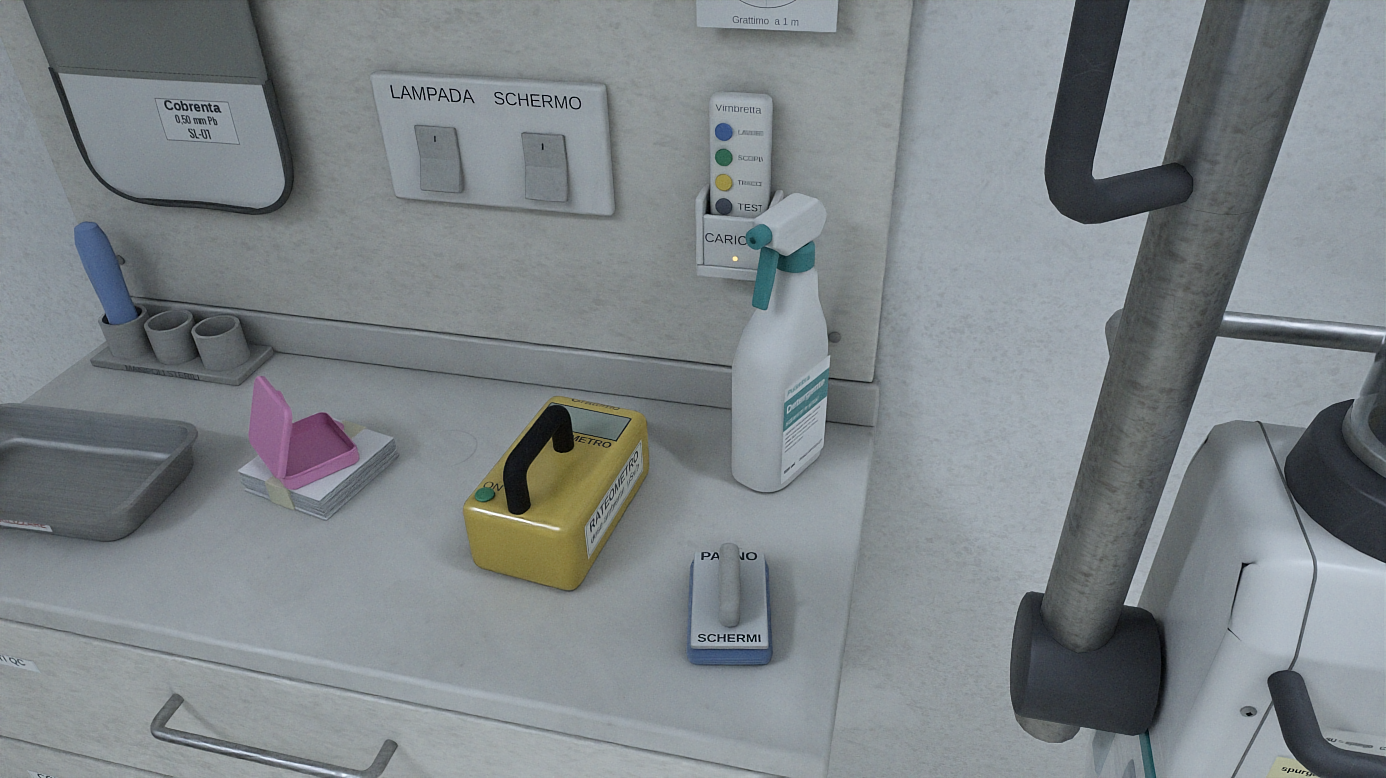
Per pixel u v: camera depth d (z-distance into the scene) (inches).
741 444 33.75
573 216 35.49
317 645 29.12
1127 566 18.02
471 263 37.73
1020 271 33.41
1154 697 19.04
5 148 40.60
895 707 48.08
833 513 33.70
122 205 40.10
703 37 30.66
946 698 46.84
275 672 29.45
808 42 30.01
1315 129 28.67
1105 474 16.98
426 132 34.06
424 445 37.15
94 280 39.94
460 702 28.04
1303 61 12.64
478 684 27.88
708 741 26.38
